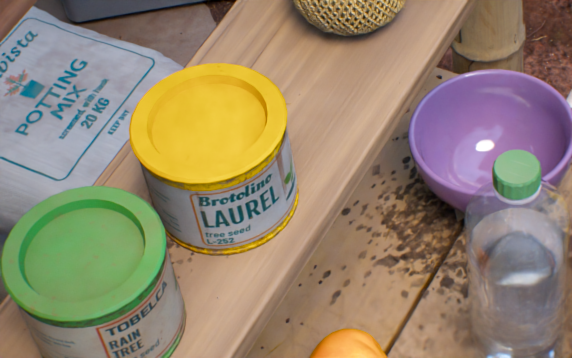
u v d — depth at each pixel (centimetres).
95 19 263.1
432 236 128.2
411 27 105.3
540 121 129.0
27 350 92.0
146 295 85.2
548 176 120.8
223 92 93.5
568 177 130.5
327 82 103.0
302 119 101.1
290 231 95.3
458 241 127.5
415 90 102.9
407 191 131.6
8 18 82.2
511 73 128.4
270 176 91.1
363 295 125.3
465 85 129.2
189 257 95.0
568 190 129.6
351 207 131.3
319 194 96.9
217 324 91.5
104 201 88.5
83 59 197.8
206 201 90.3
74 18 260.4
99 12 259.7
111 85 193.8
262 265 93.9
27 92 195.6
